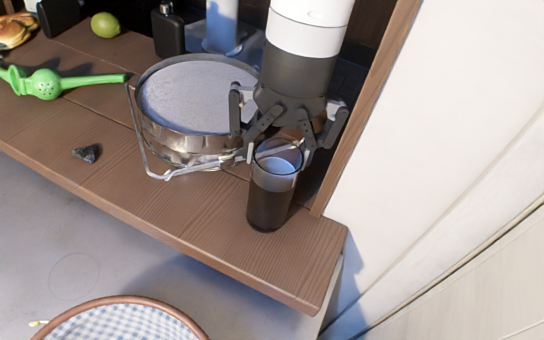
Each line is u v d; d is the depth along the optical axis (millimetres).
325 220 516
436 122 334
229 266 445
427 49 288
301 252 473
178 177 526
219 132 504
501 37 253
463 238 410
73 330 366
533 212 337
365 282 617
